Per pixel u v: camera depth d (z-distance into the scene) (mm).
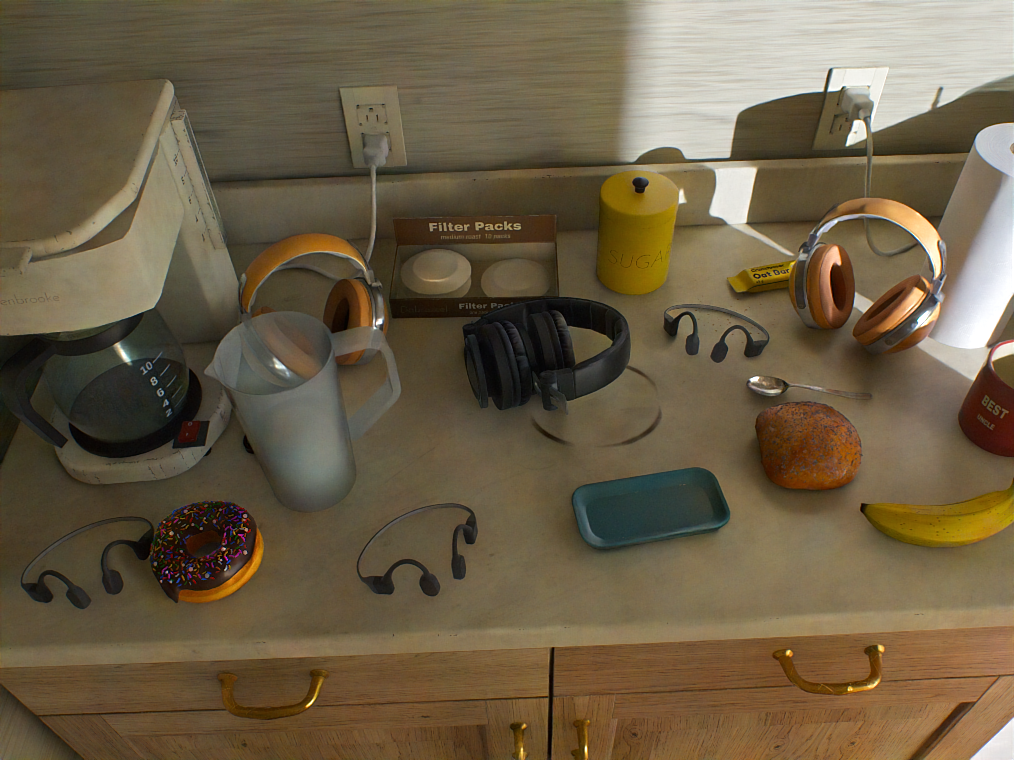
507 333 905
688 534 829
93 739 1003
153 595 812
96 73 1020
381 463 911
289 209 1130
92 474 879
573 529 850
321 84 1041
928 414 937
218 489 894
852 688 857
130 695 915
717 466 897
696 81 1054
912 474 883
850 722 1041
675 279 1099
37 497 892
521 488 885
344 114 1066
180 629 787
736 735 1059
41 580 785
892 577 804
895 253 1116
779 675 929
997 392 850
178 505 881
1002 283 928
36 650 779
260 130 1084
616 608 791
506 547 838
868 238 1070
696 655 885
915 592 793
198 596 778
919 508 818
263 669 877
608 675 914
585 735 996
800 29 1008
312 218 1142
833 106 1078
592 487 867
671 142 1116
